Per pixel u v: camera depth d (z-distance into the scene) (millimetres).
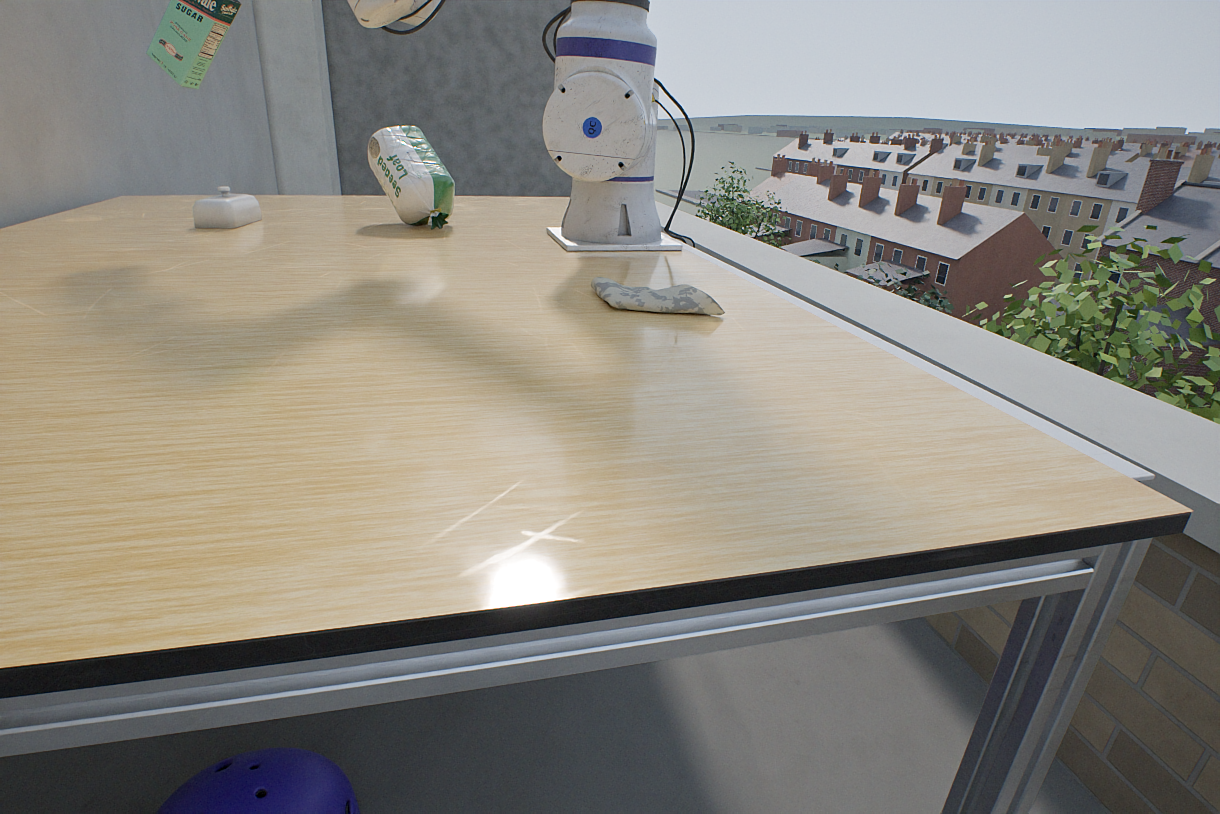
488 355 663
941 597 414
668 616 364
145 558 344
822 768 1107
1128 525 416
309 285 907
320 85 3668
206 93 2697
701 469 458
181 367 602
